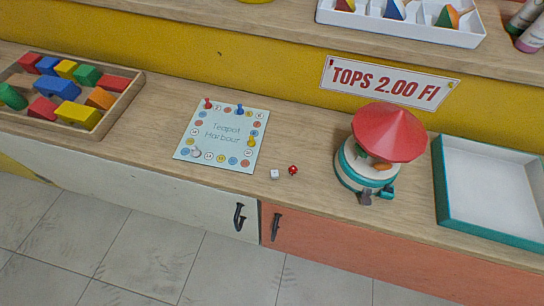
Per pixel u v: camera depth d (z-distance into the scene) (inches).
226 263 36.41
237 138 22.33
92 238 37.81
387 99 21.87
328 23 18.87
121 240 37.77
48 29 25.98
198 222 33.16
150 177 22.97
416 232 18.28
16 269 35.22
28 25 26.28
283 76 22.91
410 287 31.73
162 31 22.33
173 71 26.22
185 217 32.76
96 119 22.10
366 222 18.59
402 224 18.58
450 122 22.21
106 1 20.82
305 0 21.05
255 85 24.76
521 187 20.44
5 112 21.69
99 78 25.60
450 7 17.47
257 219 25.01
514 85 18.02
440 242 17.94
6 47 28.73
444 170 19.49
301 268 36.32
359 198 19.64
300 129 23.29
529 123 20.22
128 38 24.09
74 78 25.25
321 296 34.44
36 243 37.20
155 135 22.45
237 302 33.78
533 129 20.58
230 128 22.93
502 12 20.86
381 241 20.79
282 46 20.39
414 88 20.25
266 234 28.91
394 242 20.19
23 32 27.41
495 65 16.91
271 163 21.18
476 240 18.09
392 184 20.40
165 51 24.21
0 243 37.06
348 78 21.13
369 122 16.13
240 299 33.98
